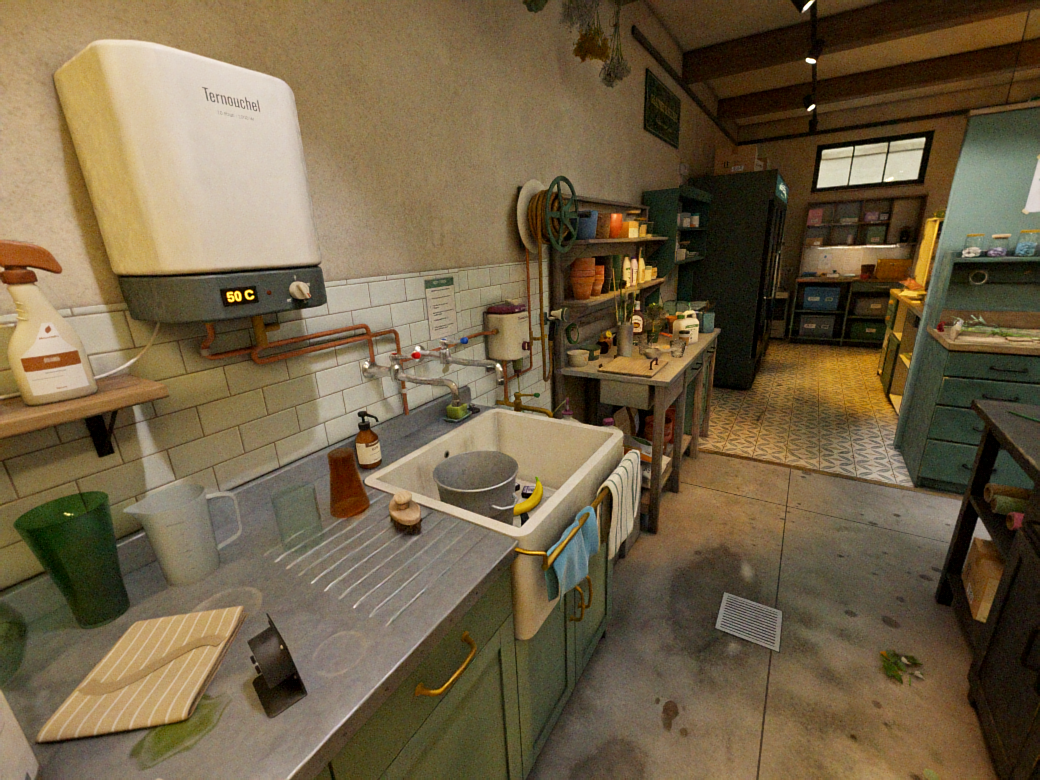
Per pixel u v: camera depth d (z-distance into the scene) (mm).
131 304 873
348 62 1228
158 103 700
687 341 2728
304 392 1230
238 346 1070
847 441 3359
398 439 1520
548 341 2308
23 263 678
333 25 1179
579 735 1442
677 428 2660
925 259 4472
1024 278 2619
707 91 4679
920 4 3017
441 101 1536
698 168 4770
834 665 1634
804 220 6361
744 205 4089
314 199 1195
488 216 1835
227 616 779
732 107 5104
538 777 1333
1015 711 1187
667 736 1427
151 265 769
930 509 2508
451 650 854
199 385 1010
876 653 1673
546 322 2315
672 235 3324
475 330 1841
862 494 2679
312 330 1227
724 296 4387
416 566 906
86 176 809
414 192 1486
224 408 1061
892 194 5799
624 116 2900
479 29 1651
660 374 2249
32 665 721
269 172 846
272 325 1054
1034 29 3666
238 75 782
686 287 4467
